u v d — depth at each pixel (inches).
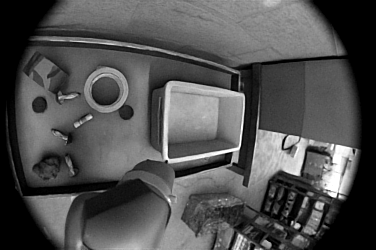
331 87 13.66
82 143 13.62
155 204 5.72
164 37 16.09
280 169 129.28
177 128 19.55
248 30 12.83
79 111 13.08
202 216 55.98
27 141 10.19
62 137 11.70
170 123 18.90
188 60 17.99
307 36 10.77
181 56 16.65
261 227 67.25
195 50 20.65
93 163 14.47
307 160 188.04
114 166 15.85
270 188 113.43
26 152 10.17
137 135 16.95
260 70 23.01
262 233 65.93
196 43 17.91
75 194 12.10
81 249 4.18
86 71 12.84
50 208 34.02
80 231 4.29
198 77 20.40
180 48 20.09
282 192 104.29
